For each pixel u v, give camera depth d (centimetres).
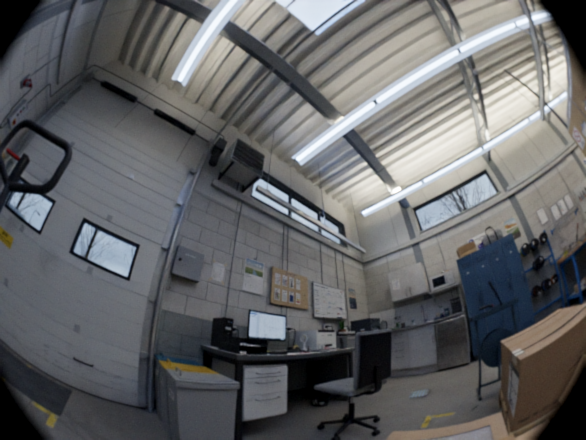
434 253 345.3
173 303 163.9
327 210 449.9
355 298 390.5
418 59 203.3
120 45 163.3
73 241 106.0
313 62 241.4
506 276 182.4
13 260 45.4
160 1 107.2
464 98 235.9
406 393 158.8
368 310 408.5
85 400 47.6
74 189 117.0
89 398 53.9
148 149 195.5
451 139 313.5
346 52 217.5
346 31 190.5
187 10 125.9
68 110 114.5
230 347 128.2
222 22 142.1
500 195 253.1
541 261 133.8
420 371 229.6
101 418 41.6
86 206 124.6
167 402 78.5
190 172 229.2
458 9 107.6
